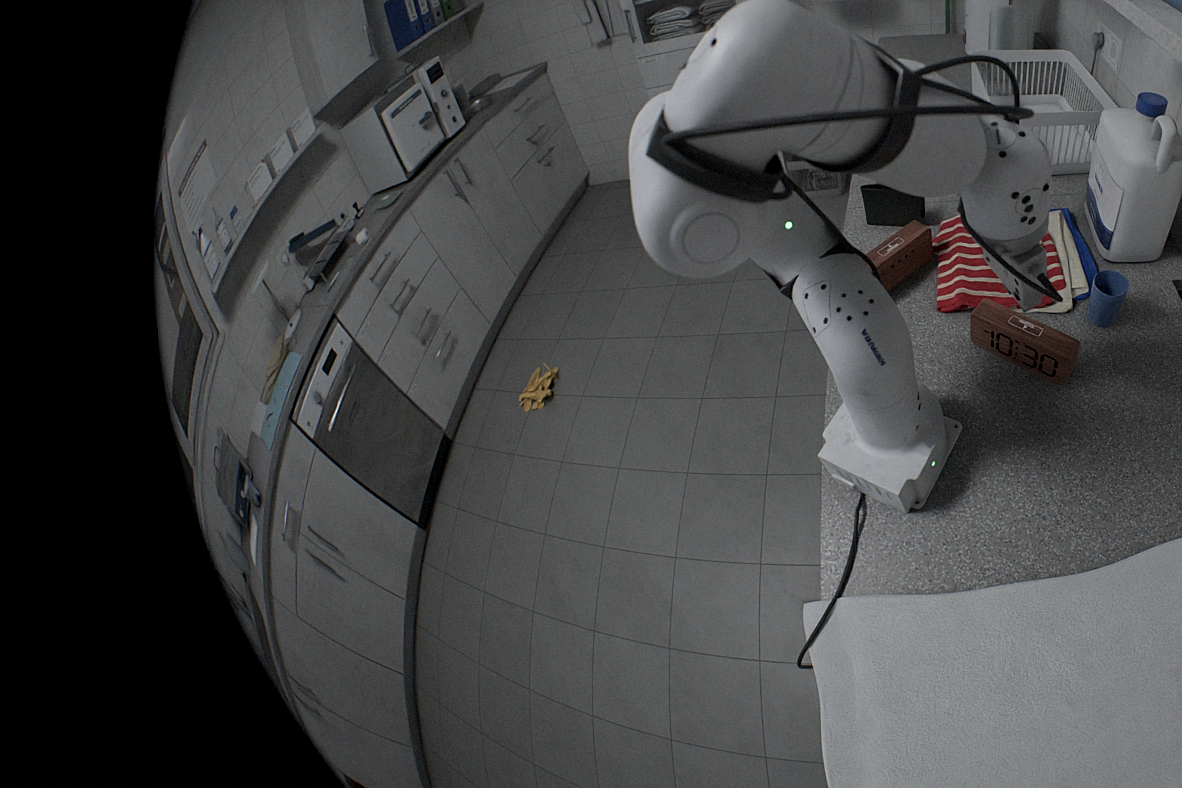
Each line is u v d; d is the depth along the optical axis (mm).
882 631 408
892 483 473
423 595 578
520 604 789
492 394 1329
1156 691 363
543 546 975
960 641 407
